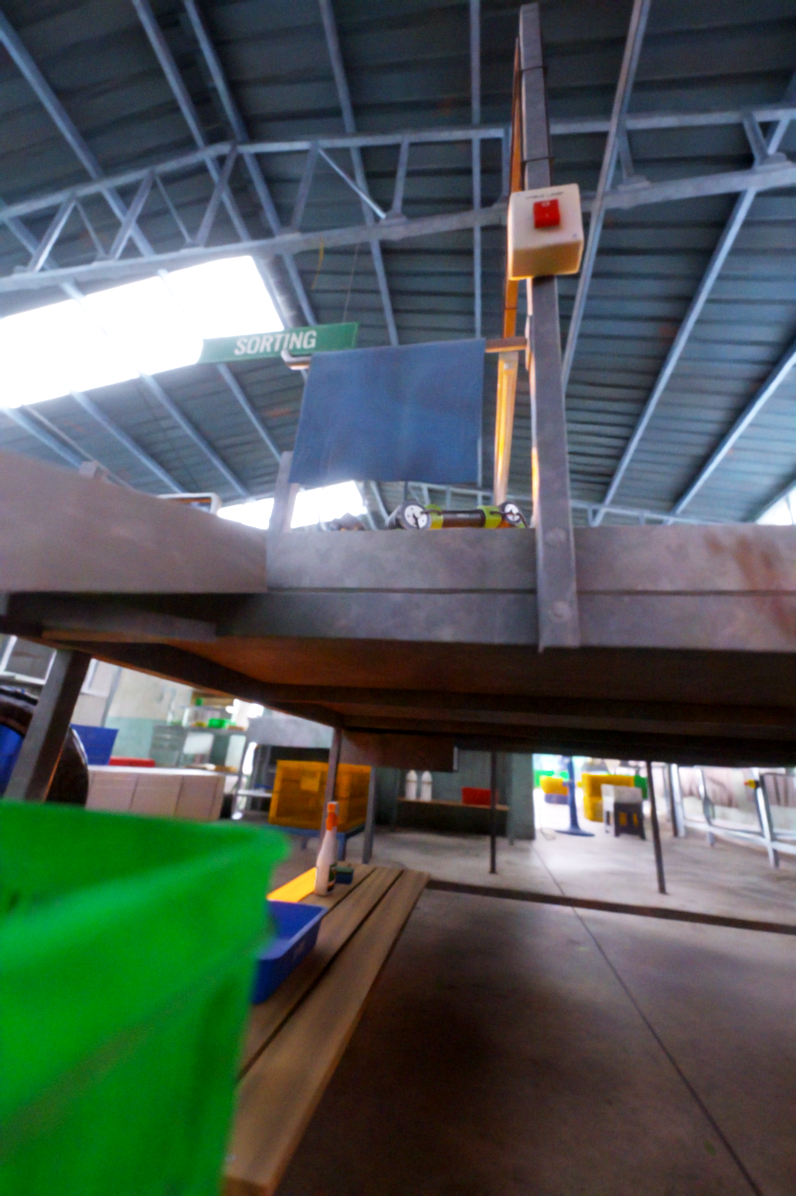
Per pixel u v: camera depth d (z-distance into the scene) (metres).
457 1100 0.756
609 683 0.785
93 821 0.210
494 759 2.656
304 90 3.367
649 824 6.078
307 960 0.770
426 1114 0.721
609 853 3.421
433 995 1.096
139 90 3.477
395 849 2.915
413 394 0.491
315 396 0.523
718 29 2.631
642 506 6.828
